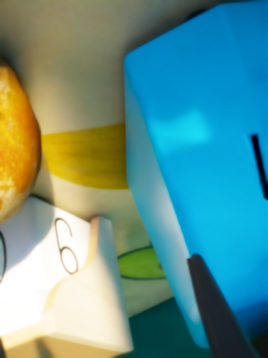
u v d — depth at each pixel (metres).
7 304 0.267
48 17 0.196
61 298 0.259
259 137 0.185
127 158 0.265
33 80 0.222
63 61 0.216
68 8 0.194
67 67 0.219
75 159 0.272
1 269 0.282
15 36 0.200
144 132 0.211
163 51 0.204
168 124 0.199
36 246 0.275
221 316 0.100
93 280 0.287
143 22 0.206
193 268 0.111
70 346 0.268
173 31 0.204
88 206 0.312
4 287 0.277
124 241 0.357
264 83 0.188
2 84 0.192
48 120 0.244
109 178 0.292
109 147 0.269
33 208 0.286
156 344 0.480
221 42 0.194
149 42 0.207
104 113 0.247
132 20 0.204
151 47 0.207
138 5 0.199
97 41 0.210
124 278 0.409
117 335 0.283
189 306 0.213
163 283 0.431
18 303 0.263
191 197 0.192
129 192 0.307
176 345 0.466
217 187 0.189
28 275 0.270
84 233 0.314
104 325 0.278
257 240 0.181
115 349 0.284
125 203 0.317
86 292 0.278
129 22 0.205
